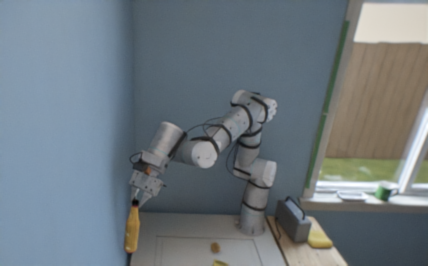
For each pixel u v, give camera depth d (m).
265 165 1.545
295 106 1.630
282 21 1.460
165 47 1.532
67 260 0.608
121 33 1.172
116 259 1.204
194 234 1.695
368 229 1.944
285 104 1.628
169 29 1.496
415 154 1.795
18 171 0.400
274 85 1.588
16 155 0.394
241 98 1.351
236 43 1.510
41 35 0.458
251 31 1.484
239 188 1.855
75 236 0.658
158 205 1.929
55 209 0.537
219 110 1.657
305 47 1.504
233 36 1.497
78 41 0.639
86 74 0.708
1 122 0.356
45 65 0.476
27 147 0.424
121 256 1.335
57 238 0.550
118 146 1.182
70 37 0.588
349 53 1.495
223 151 1.757
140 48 1.539
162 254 1.551
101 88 0.865
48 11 0.480
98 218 0.873
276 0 1.423
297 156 1.751
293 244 1.621
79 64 0.652
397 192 1.809
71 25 0.592
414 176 1.840
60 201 0.561
